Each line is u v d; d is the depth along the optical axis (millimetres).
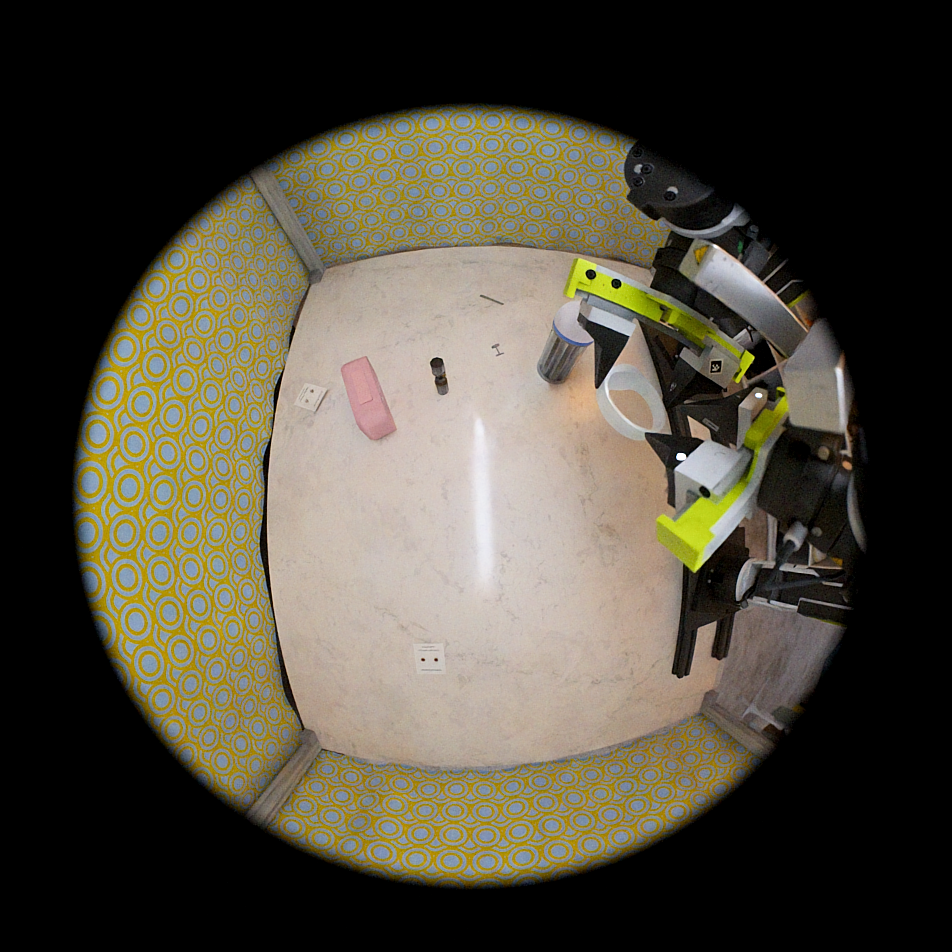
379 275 460
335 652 383
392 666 381
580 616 389
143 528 163
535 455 415
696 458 121
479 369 431
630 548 400
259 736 252
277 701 341
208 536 279
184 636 189
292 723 342
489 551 401
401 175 262
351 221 351
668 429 421
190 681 170
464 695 376
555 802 245
